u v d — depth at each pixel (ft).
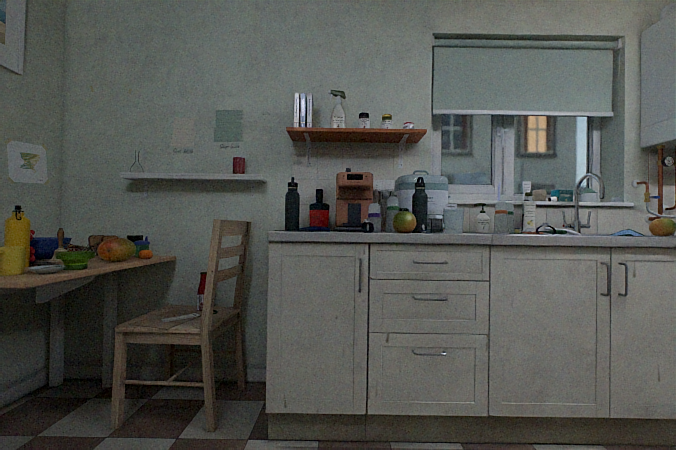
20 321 5.462
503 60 6.414
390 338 4.272
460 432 4.468
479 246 4.283
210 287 4.642
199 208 6.204
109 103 6.227
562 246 4.298
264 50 6.234
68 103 6.227
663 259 4.289
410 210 5.227
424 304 4.286
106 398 5.469
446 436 4.468
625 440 4.475
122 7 6.245
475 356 4.269
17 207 4.147
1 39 5.043
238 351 5.841
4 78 5.145
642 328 4.290
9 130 5.235
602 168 6.728
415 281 4.279
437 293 4.277
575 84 6.413
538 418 4.479
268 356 4.271
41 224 5.817
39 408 5.144
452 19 6.237
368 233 4.231
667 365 4.284
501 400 4.272
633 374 4.283
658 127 5.833
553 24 6.234
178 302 6.186
